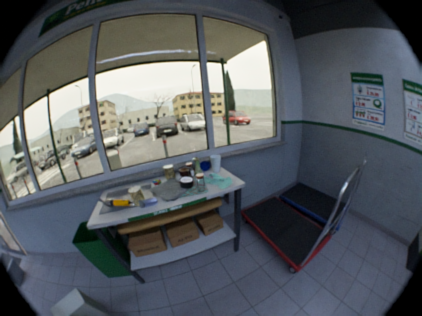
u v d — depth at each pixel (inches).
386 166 27.74
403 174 17.42
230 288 33.59
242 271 39.56
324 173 65.86
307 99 65.12
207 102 49.76
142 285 33.46
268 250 46.37
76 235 28.01
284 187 83.38
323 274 27.73
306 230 44.24
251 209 63.88
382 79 18.39
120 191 35.98
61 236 31.87
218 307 27.08
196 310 26.22
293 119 69.21
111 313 18.18
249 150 58.91
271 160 69.43
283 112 65.86
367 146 37.58
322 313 13.86
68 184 34.07
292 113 67.56
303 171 81.03
